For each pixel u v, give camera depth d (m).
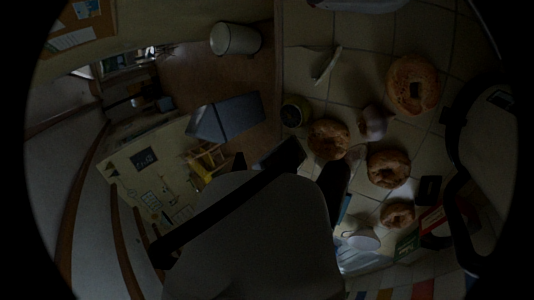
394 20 0.100
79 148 0.881
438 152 0.133
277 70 0.265
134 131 2.533
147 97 3.792
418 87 0.116
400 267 0.247
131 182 1.975
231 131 1.203
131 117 3.548
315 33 0.184
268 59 1.183
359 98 0.198
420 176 0.170
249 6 0.630
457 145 0.090
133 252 1.025
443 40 0.064
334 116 0.242
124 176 1.824
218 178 0.064
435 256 0.136
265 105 1.495
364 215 0.298
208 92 2.077
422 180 0.166
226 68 1.567
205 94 2.165
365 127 0.176
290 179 0.059
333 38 0.173
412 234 0.203
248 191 0.051
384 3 0.078
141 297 0.453
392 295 0.181
